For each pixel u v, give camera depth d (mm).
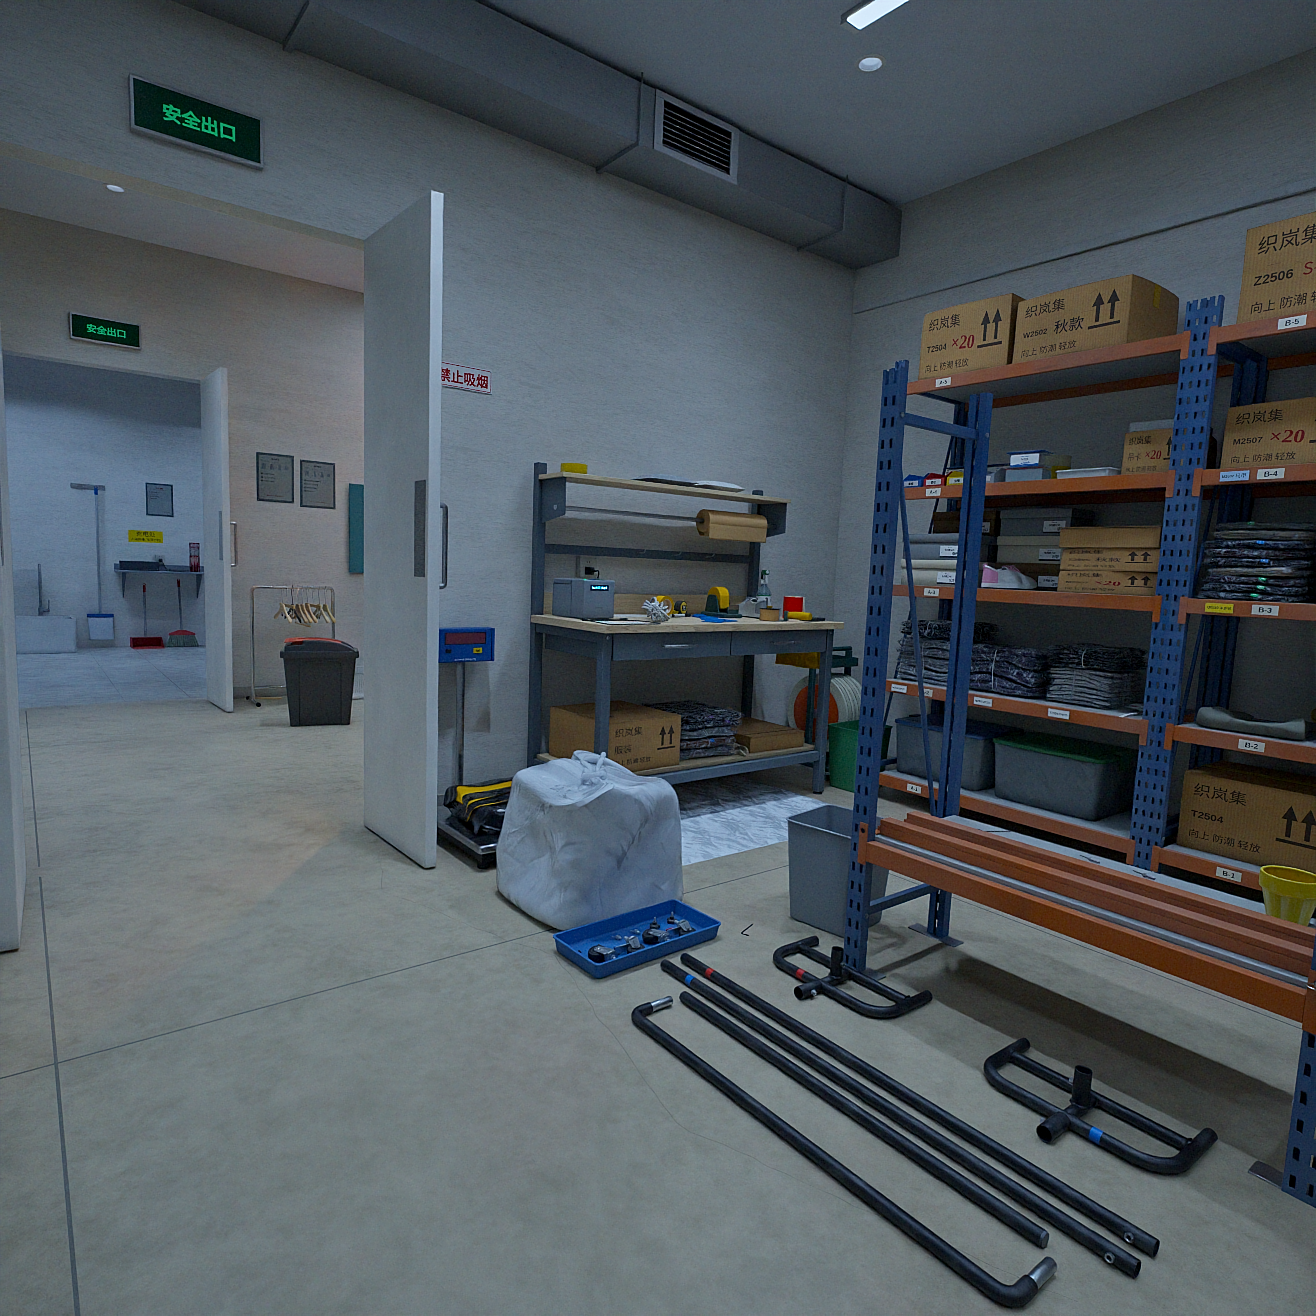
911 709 4234
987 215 3811
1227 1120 1586
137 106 2423
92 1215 1251
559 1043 1750
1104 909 1663
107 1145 1398
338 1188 1324
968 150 3621
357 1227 1248
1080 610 3544
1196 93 3132
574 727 3282
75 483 8013
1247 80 3004
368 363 2878
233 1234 1226
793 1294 1163
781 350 4150
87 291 4951
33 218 4761
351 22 2535
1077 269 3502
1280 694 2993
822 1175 1396
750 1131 1499
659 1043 1765
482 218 3128
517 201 3206
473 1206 1298
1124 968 2202
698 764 3398
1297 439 2610
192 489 8627
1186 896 1646
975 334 3399
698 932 2217
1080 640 3549
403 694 2762
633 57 3059
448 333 3098
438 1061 1670
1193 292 3165
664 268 3661
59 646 7680
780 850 3029
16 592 7835
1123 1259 1221
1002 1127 1538
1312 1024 1359
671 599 3636
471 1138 1451
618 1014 1873
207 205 2643
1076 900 1705
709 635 3298
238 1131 1445
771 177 3616
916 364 4136
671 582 3885
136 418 8260
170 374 5256
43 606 7973
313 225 2774
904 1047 1788
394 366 2709
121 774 3681
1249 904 1721
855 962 2148
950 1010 1950
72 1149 1385
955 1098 1619
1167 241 3228
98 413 8066
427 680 2619
